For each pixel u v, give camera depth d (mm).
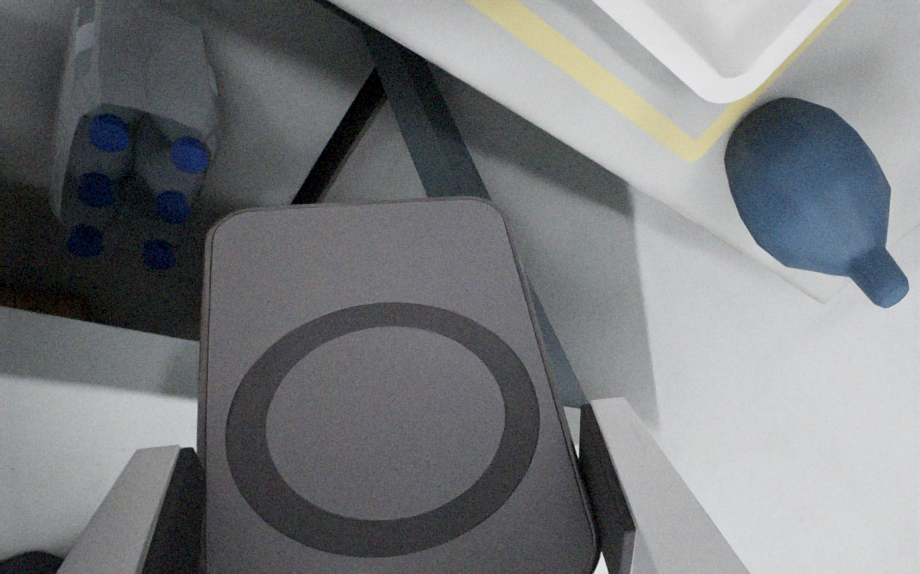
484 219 154
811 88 267
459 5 181
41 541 280
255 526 105
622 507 104
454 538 112
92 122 527
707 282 515
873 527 416
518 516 117
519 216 664
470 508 115
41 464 245
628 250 569
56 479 255
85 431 243
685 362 519
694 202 294
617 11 181
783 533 452
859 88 279
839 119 247
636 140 251
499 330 138
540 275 634
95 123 524
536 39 200
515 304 142
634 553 104
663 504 104
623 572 107
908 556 401
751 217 256
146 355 253
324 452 114
